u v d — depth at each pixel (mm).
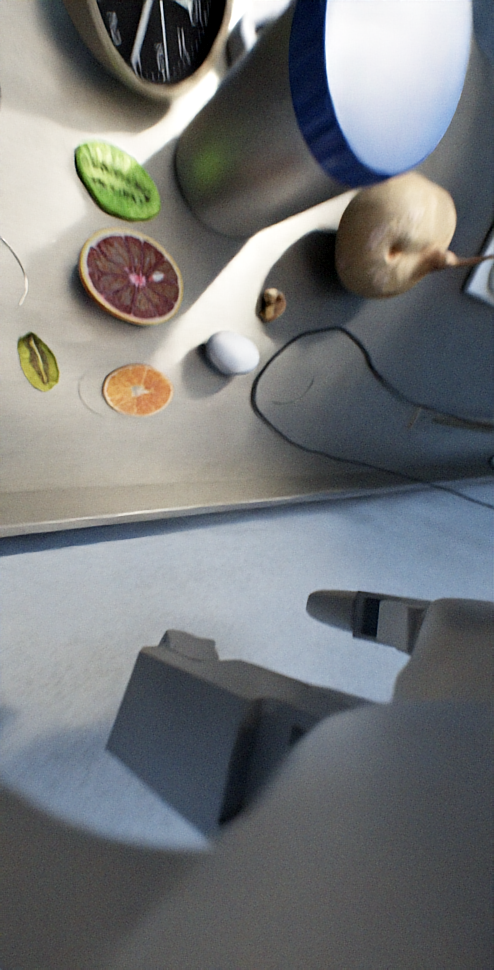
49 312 255
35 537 349
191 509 339
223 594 297
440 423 580
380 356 445
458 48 156
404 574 370
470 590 355
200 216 258
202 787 56
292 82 150
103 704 189
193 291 293
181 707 65
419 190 244
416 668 52
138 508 318
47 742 168
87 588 282
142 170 229
